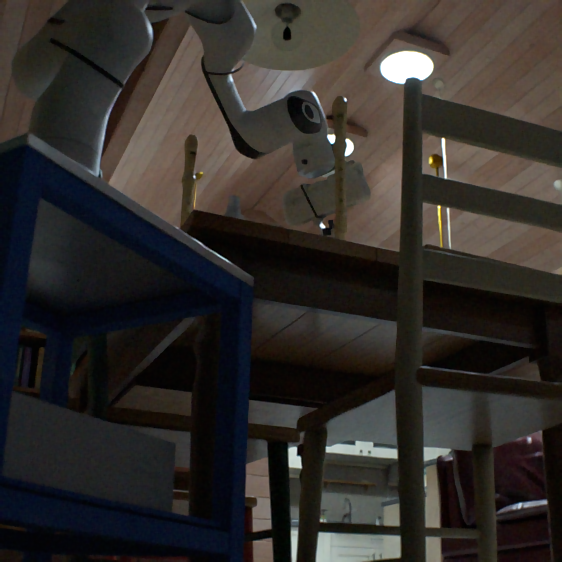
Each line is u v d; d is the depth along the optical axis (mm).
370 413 1338
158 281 1239
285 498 1530
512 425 1408
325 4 2429
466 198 1289
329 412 1380
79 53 1198
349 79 6590
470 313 1630
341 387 2150
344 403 1333
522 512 3195
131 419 1465
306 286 1505
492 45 5988
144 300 1313
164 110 5547
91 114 1201
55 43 1234
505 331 1649
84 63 1200
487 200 1302
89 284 1256
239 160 7266
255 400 2059
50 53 1247
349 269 1548
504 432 1461
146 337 1828
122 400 2097
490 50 6030
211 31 1608
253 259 1482
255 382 2062
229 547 1081
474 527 3564
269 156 7546
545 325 1672
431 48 6141
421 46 6106
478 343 1915
